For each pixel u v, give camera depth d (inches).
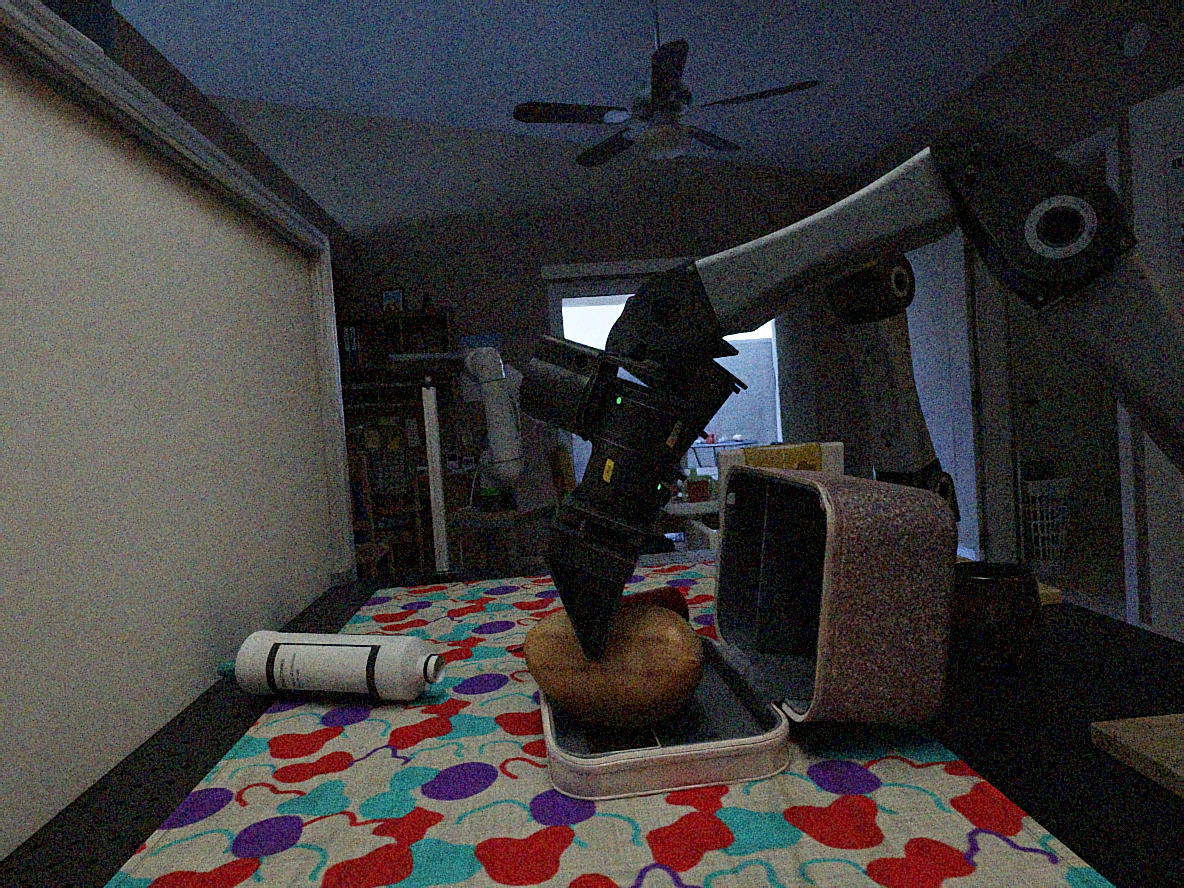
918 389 170.73
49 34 21.28
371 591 46.22
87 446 23.54
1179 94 94.81
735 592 29.59
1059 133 128.37
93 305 24.42
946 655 20.54
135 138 27.87
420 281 204.77
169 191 30.23
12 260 20.75
